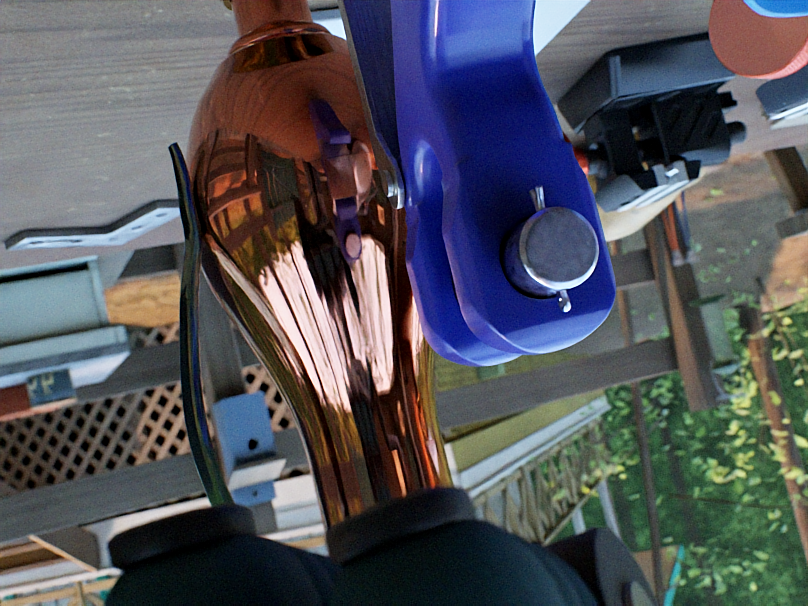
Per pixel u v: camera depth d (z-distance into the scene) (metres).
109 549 0.065
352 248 0.190
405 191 0.151
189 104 0.341
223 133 0.195
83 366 2.220
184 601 0.060
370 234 0.191
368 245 0.191
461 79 0.128
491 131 0.126
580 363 3.465
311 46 0.202
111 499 2.838
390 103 0.161
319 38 0.205
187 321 0.193
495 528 0.060
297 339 0.195
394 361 0.198
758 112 0.584
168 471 2.907
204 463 0.189
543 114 0.127
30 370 2.093
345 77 0.198
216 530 0.063
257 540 0.066
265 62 0.198
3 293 2.123
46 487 2.782
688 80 0.406
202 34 0.287
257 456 2.783
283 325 0.195
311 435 0.202
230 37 0.293
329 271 0.191
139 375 2.924
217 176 0.194
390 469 0.197
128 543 0.063
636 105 0.418
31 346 2.103
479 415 3.293
